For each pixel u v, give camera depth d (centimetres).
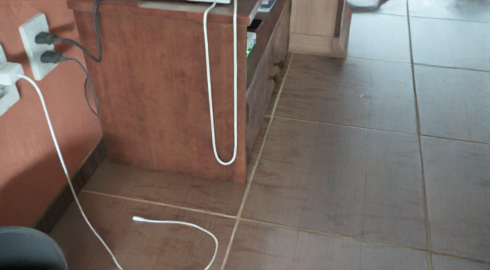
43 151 102.2
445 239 105.5
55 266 76.0
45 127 101.7
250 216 111.8
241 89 102.8
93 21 101.5
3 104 86.5
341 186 119.4
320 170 124.3
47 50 96.8
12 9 86.7
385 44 181.0
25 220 99.4
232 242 105.7
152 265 101.0
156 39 100.4
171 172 124.3
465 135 135.3
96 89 113.1
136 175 123.8
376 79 160.5
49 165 105.1
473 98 150.4
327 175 122.7
